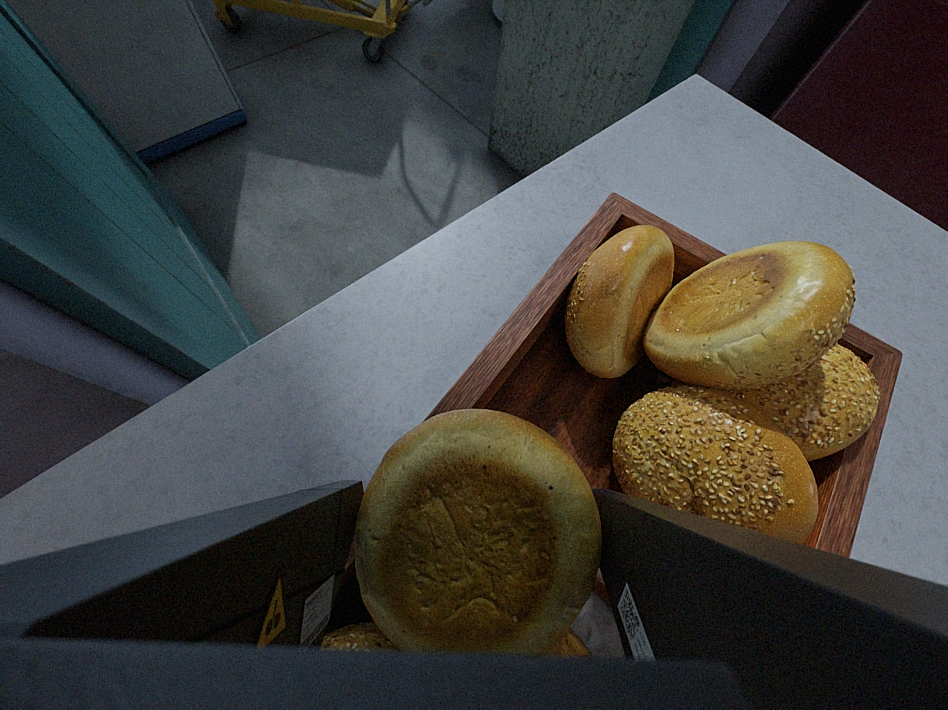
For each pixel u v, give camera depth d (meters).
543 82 1.070
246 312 1.083
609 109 0.972
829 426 0.142
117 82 1.076
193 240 1.019
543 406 0.202
